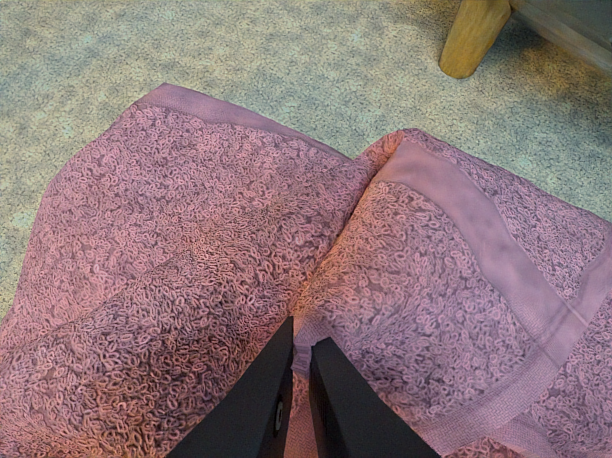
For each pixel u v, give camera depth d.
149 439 0.104
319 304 0.103
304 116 0.193
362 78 0.202
